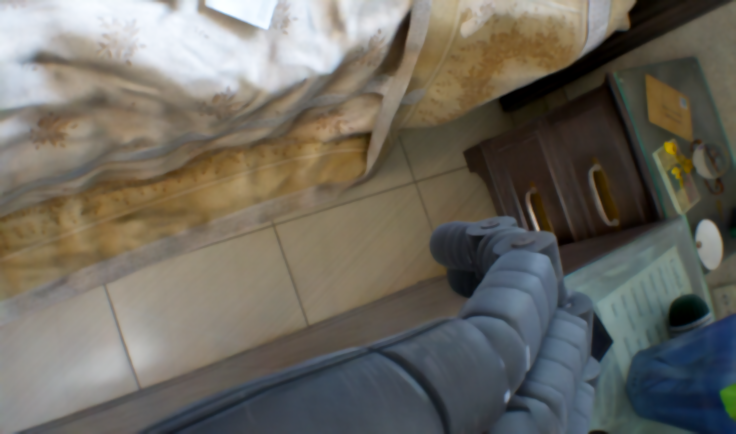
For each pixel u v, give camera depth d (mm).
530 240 113
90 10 791
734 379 1612
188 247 1343
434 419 75
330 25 1039
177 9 906
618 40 1443
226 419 69
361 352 80
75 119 878
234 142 1229
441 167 1711
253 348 1299
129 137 978
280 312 1419
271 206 1457
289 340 1239
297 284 1452
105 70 829
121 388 1218
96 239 1253
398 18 1060
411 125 1310
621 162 1327
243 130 1173
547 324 102
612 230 1399
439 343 81
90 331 1213
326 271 1493
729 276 1568
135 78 857
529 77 1234
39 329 1161
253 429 68
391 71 1217
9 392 1100
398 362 78
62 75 801
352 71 1114
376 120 1256
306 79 1009
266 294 1413
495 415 82
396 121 1293
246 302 1387
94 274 1232
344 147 1476
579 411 121
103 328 1227
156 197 1332
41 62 768
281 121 1174
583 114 1380
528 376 101
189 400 846
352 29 1028
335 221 1531
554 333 114
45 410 1130
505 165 1637
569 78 1607
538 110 1934
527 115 1906
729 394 445
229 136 1188
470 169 1745
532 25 1134
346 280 1512
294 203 1488
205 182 1385
